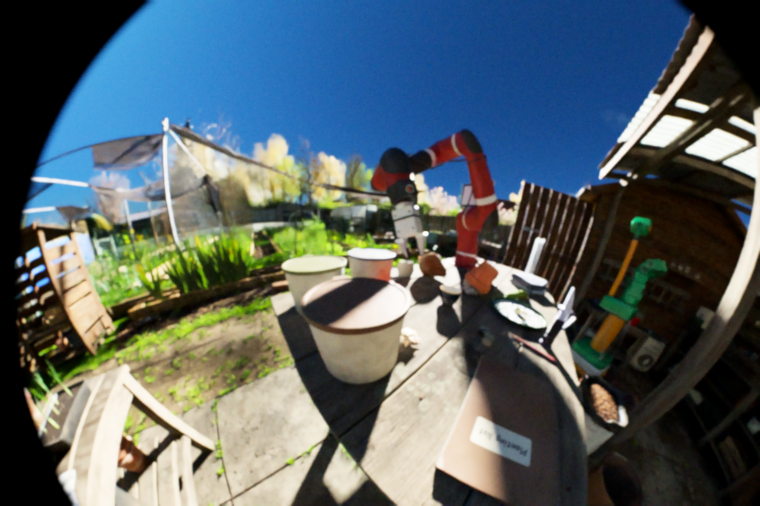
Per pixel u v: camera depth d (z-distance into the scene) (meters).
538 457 0.117
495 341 0.343
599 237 1.367
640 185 0.779
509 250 2.118
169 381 0.450
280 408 0.668
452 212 9.985
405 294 0.237
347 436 0.143
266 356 0.957
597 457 0.425
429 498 0.096
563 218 1.660
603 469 0.334
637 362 1.050
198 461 0.251
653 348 0.909
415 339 0.303
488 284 0.524
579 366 1.093
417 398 0.204
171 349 0.629
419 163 0.531
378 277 0.465
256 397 0.669
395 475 0.114
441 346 0.315
